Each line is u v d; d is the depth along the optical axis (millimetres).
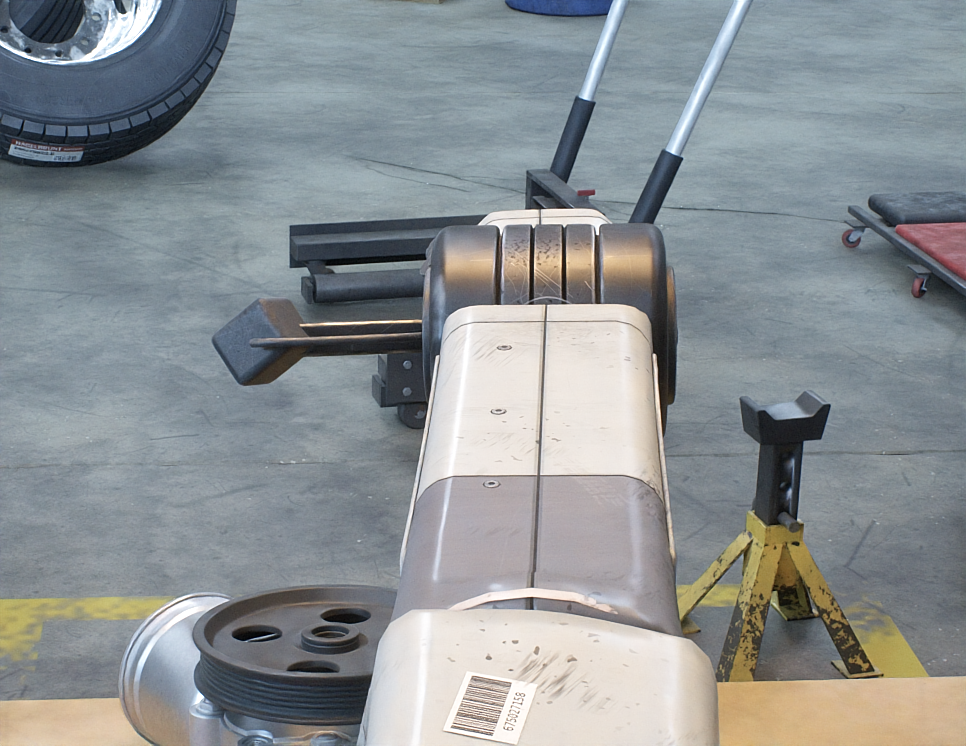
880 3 8907
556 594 440
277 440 4153
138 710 1152
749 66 7629
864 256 5420
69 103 5867
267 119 6697
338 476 3990
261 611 1082
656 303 653
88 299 4955
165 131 6161
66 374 4478
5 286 5035
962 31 8353
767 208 5832
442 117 6775
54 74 5888
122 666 1157
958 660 3343
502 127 6663
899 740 1219
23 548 3660
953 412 4378
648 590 454
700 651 434
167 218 5612
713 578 3353
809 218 5746
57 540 3694
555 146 6445
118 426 4205
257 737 1013
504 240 672
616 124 6735
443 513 494
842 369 4611
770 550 3268
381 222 5004
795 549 3280
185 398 4359
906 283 5210
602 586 449
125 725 1217
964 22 8537
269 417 4269
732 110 6957
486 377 574
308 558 3647
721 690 1271
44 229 5491
